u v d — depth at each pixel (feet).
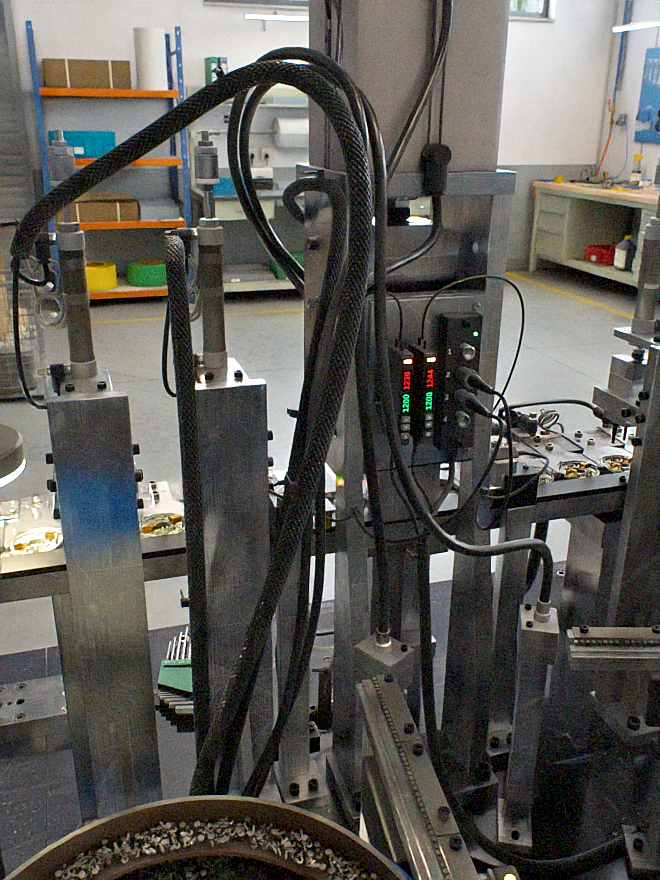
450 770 2.474
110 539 2.008
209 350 2.090
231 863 1.477
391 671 1.899
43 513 2.296
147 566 2.116
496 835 2.317
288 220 22.610
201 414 1.965
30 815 2.368
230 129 1.957
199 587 1.762
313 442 1.566
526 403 2.986
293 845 1.421
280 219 22.533
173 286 1.627
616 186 22.203
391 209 2.109
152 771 2.296
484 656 2.334
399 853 1.467
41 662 3.026
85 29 19.515
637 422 2.408
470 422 2.111
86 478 1.934
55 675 2.957
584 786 2.489
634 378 2.491
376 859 1.360
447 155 1.857
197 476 1.675
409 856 1.435
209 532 2.084
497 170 2.005
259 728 2.357
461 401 2.019
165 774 2.519
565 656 3.087
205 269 2.016
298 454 1.712
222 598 2.165
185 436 1.646
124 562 2.041
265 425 2.026
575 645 2.027
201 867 1.477
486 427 2.200
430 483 2.265
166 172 21.203
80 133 18.603
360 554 2.168
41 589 2.049
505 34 1.871
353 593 2.180
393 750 1.661
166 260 1.656
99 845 1.406
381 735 1.706
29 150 20.063
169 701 2.771
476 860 2.238
